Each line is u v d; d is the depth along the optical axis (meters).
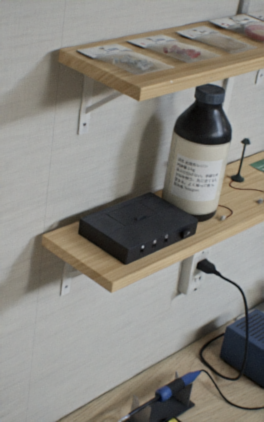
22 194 1.161
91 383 1.512
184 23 1.253
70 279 1.321
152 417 1.509
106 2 1.116
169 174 1.276
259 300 1.874
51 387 1.424
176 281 1.572
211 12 1.289
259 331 1.639
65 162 1.197
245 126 1.507
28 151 1.133
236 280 1.749
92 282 1.376
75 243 1.199
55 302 1.326
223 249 1.649
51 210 1.221
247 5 1.331
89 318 1.415
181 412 1.530
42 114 1.121
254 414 1.556
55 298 1.322
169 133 1.349
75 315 1.382
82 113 1.171
